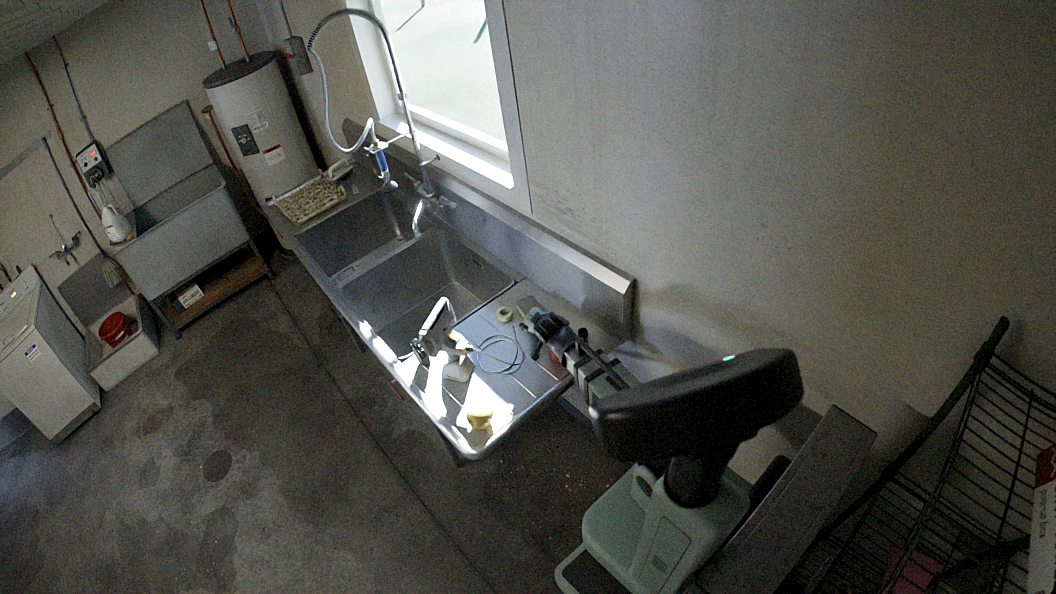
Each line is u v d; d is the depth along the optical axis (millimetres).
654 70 938
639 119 1046
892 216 695
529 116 1349
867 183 707
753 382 402
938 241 637
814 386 1036
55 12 1291
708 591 596
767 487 937
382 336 2125
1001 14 370
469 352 1432
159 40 2573
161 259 2818
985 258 563
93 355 2874
